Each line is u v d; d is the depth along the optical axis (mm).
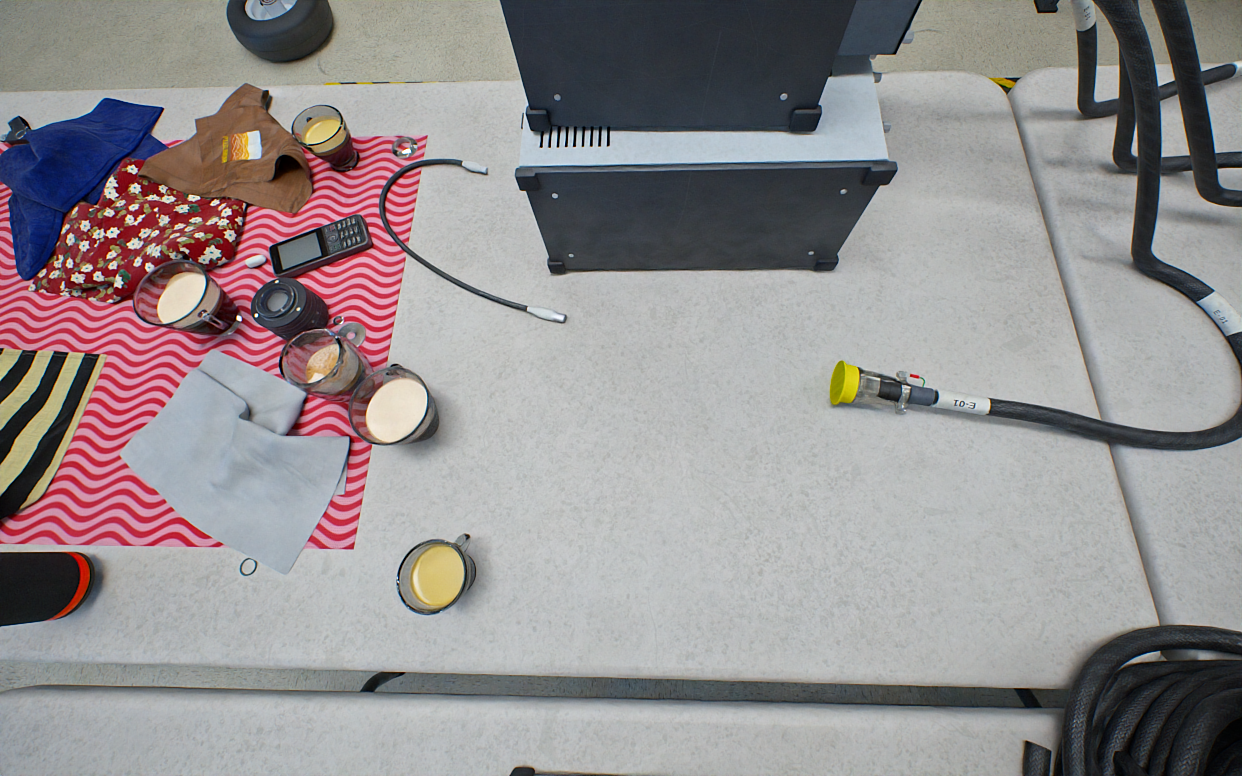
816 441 556
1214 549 507
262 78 1774
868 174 460
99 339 630
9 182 658
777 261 604
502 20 1819
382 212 666
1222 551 506
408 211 673
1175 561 504
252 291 643
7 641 523
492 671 499
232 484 554
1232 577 498
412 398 533
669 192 491
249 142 708
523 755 474
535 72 421
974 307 599
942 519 525
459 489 555
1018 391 565
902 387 535
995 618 495
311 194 688
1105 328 585
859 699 1112
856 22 438
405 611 517
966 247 625
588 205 511
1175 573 501
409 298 633
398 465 566
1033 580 504
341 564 534
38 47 1867
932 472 541
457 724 484
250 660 509
